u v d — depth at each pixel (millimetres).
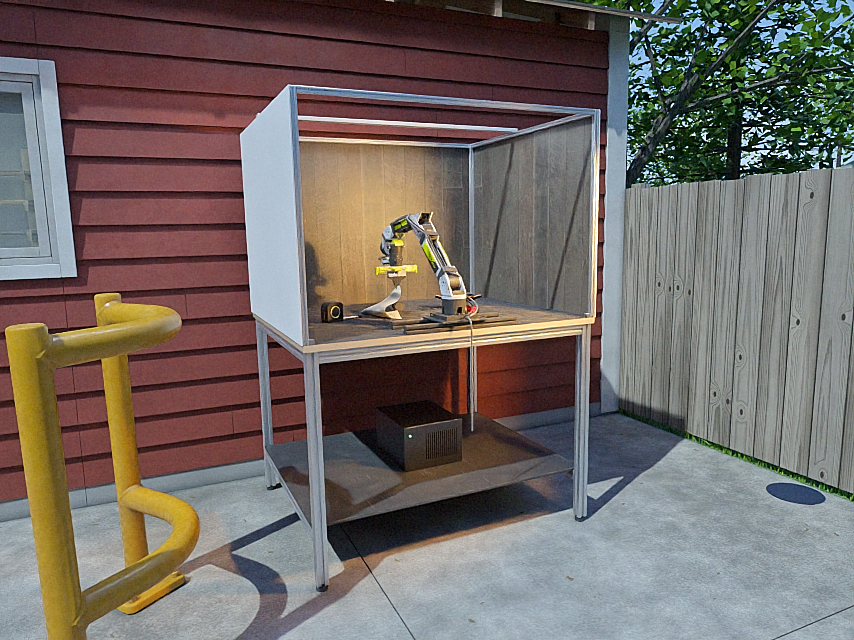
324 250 3009
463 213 3306
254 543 2489
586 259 2500
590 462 3269
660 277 3678
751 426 3185
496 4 3154
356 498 2353
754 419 3166
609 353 4019
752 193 3073
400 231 2601
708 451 3392
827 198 2736
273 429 3185
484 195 3196
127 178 2752
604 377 4029
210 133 2874
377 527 2602
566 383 3915
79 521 2714
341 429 3334
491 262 3187
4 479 2712
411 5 3190
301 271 1954
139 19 2698
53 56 2584
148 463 2948
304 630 1938
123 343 1493
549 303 2755
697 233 3403
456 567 2281
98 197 2721
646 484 2977
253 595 2131
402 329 2277
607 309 3964
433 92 3297
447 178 3239
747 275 3136
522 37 3477
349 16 3066
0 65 2494
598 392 4041
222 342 3011
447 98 2088
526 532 2532
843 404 2743
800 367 2915
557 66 3598
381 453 2824
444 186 3237
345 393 3322
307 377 2018
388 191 3109
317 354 2022
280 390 3163
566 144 2557
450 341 2227
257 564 2330
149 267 2841
